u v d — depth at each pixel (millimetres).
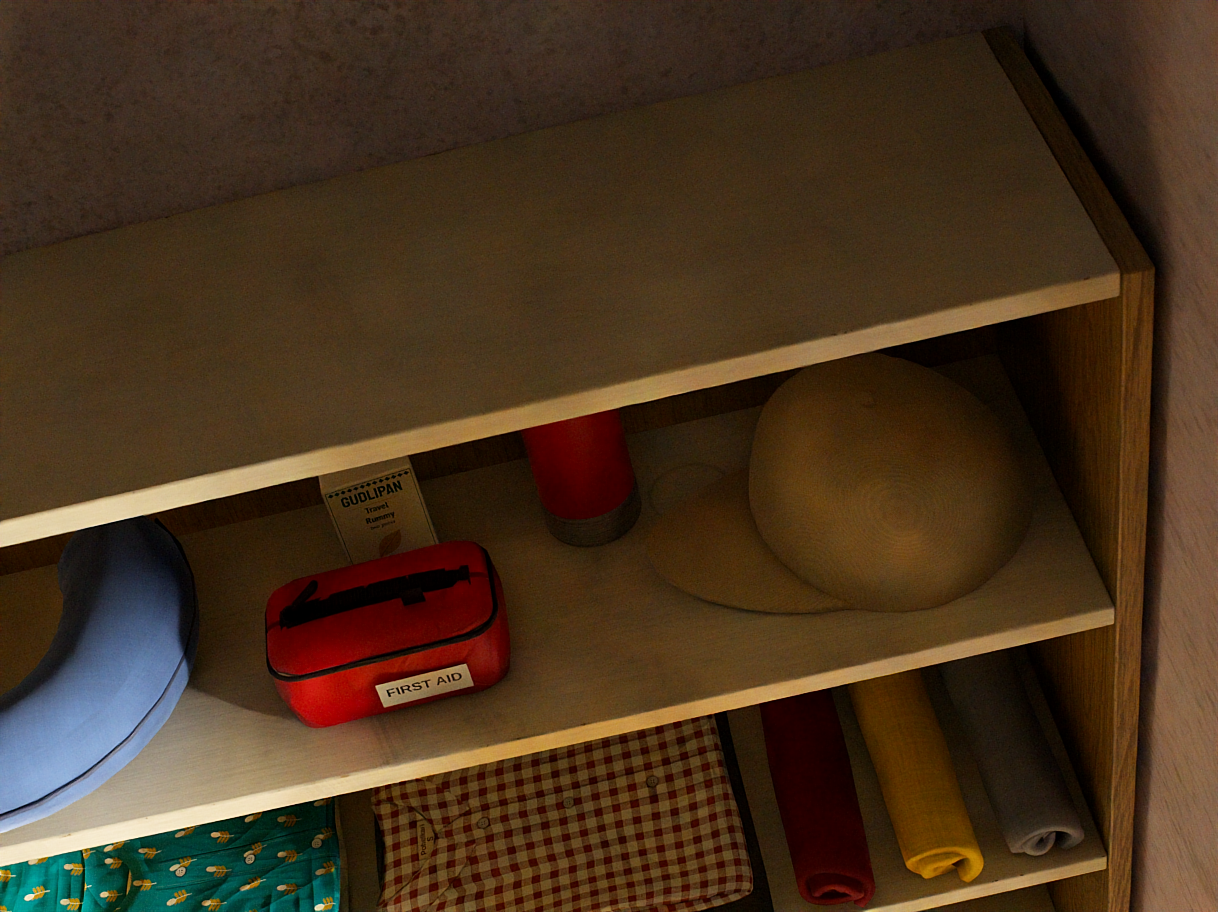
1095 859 1324
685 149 1110
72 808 1170
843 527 1132
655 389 966
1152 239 982
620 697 1155
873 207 1032
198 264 1117
